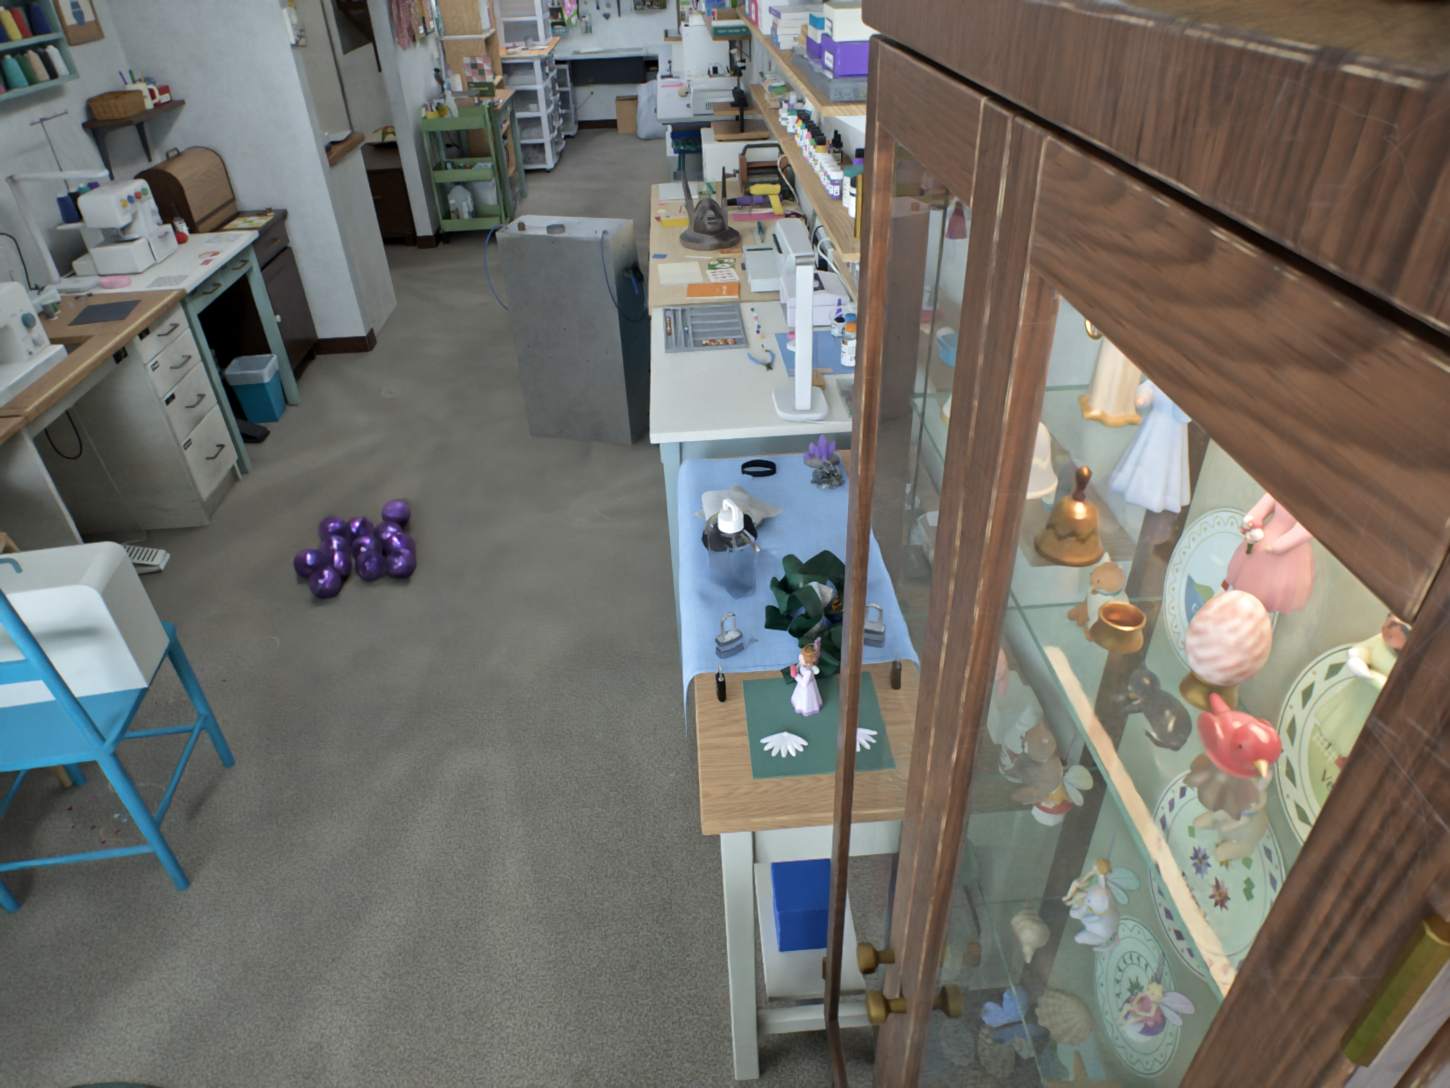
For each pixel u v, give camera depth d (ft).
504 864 6.854
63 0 11.220
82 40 11.549
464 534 10.559
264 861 6.932
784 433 7.169
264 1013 5.948
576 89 29.843
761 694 4.690
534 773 7.579
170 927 6.485
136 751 7.906
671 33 24.394
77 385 8.660
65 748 5.886
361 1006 5.973
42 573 5.942
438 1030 5.830
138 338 9.595
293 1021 5.899
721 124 14.089
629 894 6.612
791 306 8.658
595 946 6.283
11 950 6.358
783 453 7.393
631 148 27.729
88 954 6.322
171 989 6.098
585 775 7.545
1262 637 1.497
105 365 9.105
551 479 11.525
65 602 5.875
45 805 7.434
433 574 9.932
